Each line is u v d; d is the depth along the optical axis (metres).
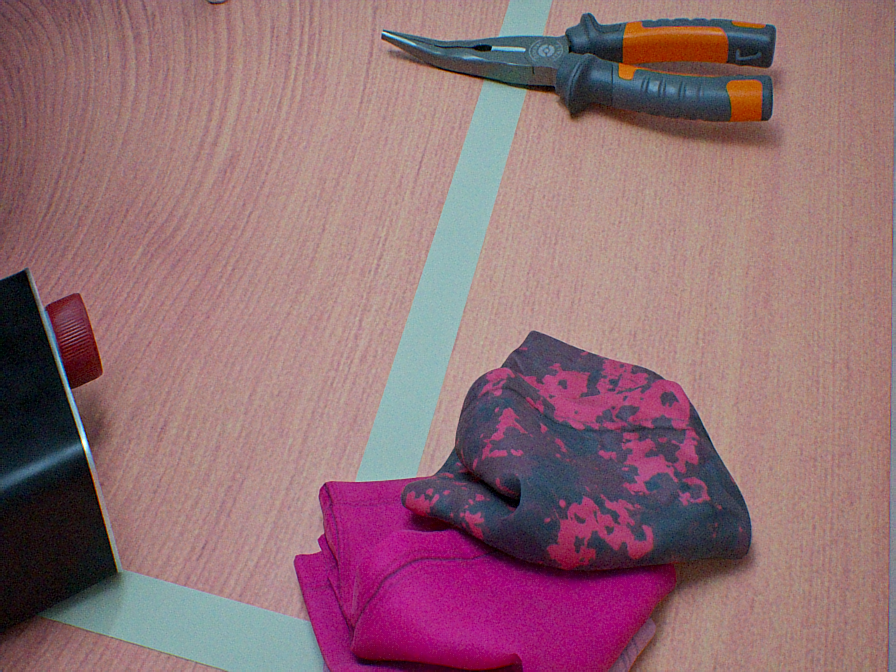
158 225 0.663
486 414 0.527
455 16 0.774
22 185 0.684
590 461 0.528
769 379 0.591
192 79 0.739
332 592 0.513
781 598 0.518
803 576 0.525
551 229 0.656
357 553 0.511
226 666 0.503
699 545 0.511
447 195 0.673
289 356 0.605
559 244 0.649
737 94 0.677
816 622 0.511
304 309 0.624
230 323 0.619
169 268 0.643
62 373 0.507
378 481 0.553
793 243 0.646
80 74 0.744
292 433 0.576
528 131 0.705
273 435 0.575
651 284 0.630
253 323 0.618
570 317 0.617
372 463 0.564
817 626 0.510
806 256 0.640
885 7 0.772
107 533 0.507
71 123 0.716
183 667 0.504
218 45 0.760
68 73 0.745
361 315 0.620
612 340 0.608
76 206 0.673
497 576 0.487
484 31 0.764
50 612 0.520
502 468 0.497
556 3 0.780
